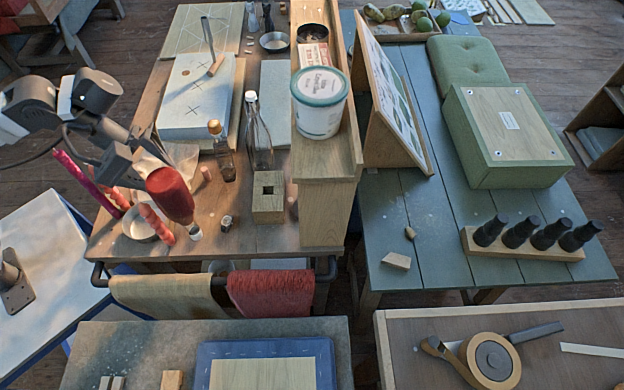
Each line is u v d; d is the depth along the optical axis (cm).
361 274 161.8
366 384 130.6
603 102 193.9
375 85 78.9
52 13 196.1
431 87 118.1
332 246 79.1
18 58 237.1
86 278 82.5
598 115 203.3
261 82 110.2
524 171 86.3
